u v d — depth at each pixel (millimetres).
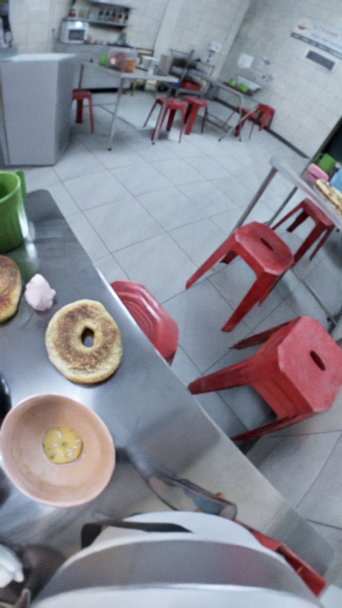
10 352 248
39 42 1704
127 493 208
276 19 2307
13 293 268
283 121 3650
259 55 3057
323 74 2520
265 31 2615
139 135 2179
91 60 1420
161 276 1311
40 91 1007
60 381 254
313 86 2794
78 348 255
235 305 1361
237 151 2684
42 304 276
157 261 1356
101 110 2399
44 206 379
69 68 1091
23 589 97
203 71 3395
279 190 2414
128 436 245
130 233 1406
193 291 1323
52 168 1543
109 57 1233
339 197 880
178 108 1928
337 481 371
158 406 275
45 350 266
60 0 1309
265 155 2982
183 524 63
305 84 2872
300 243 1951
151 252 1377
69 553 145
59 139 1472
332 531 251
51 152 1439
